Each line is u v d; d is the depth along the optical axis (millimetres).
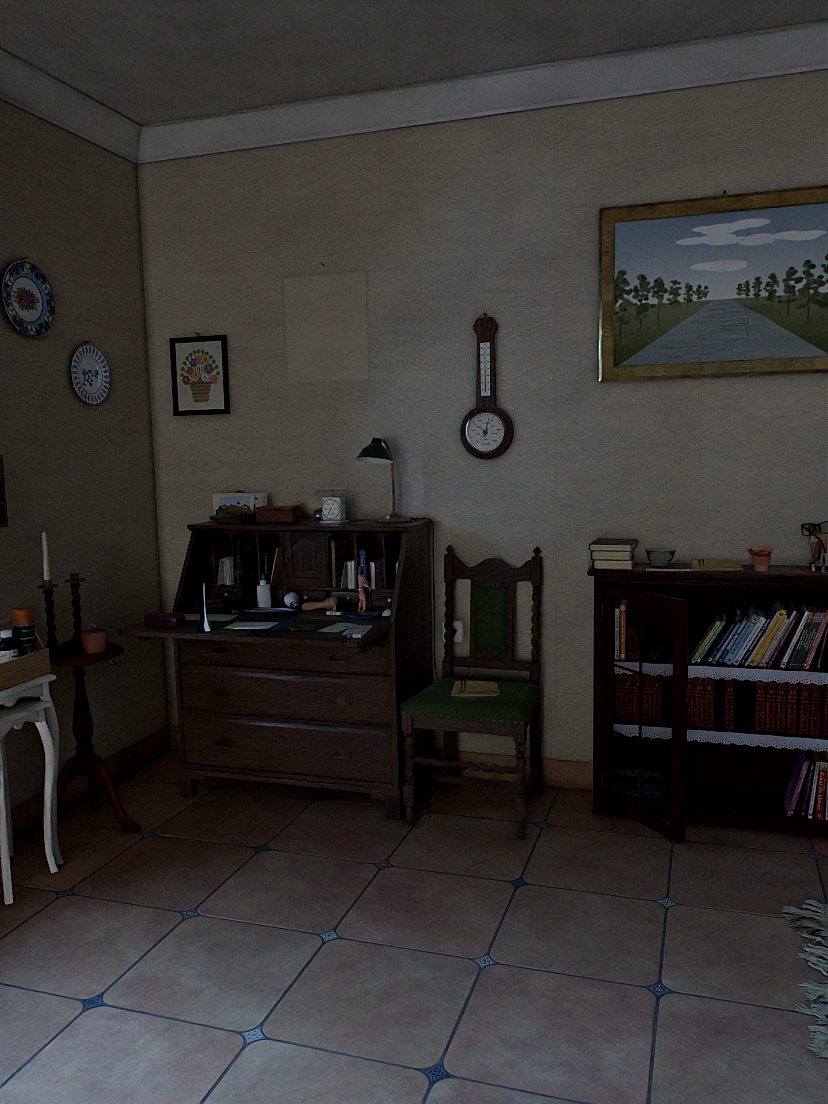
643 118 3203
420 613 3519
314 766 3400
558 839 3131
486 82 3279
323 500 3544
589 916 2620
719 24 2916
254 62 3126
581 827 3224
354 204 3572
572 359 3384
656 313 3264
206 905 2732
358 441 3691
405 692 3361
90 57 3058
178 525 4007
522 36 2971
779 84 3057
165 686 4122
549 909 2664
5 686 2781
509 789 3332
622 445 3366
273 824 3308
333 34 2927
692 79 3123
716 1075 1956
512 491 3518
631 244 3261
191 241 3814
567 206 3321
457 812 3379
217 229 3770
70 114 3386
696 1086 1924
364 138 3527
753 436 3220
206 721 3525
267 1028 2147
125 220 3780
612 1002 2217
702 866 2911
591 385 3374
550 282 3374
